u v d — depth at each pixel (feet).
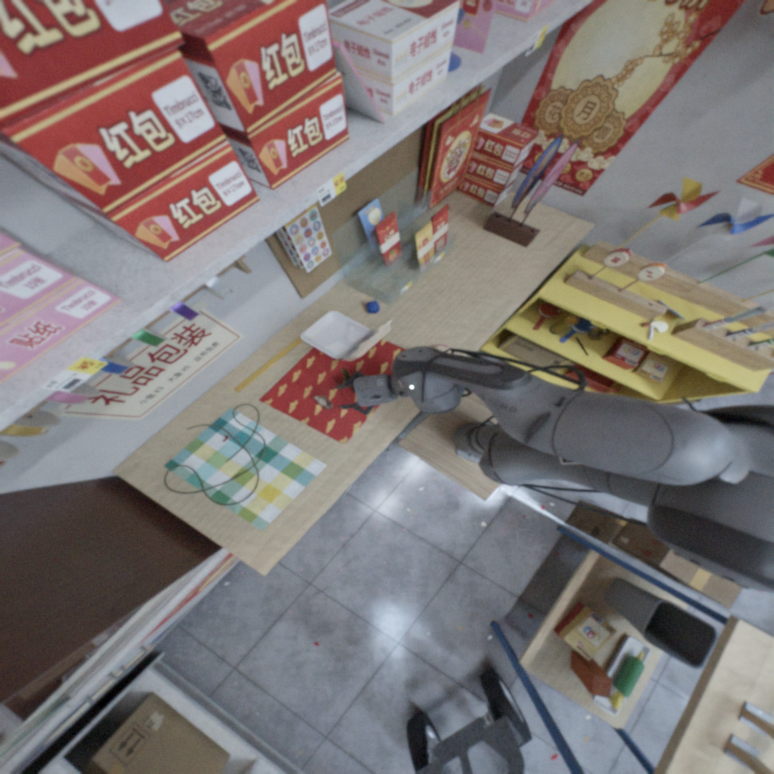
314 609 4.550
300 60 1.007
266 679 4.279
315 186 1.312
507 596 4.631
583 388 1.052
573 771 2.530
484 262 3.234
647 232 3.233
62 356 1.048
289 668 4.322
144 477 2.506
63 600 1.463
